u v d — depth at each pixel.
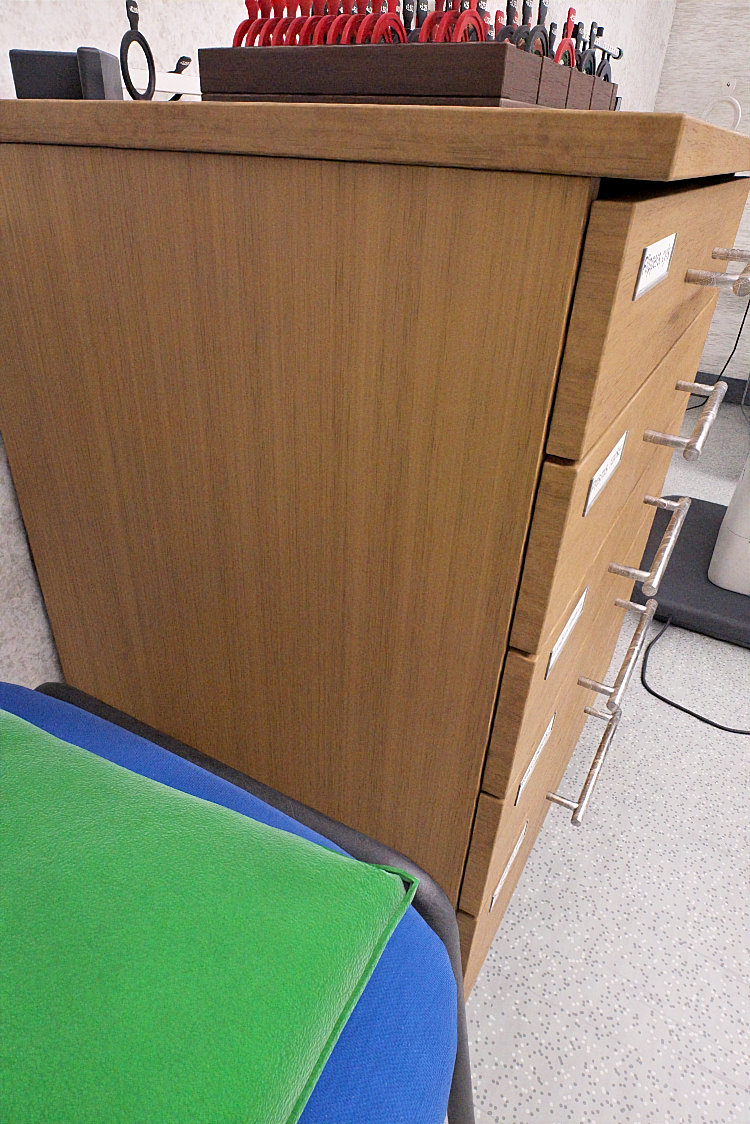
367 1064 0.294
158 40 0.594
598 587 0.575
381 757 0.498
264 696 0.537
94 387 0.475
